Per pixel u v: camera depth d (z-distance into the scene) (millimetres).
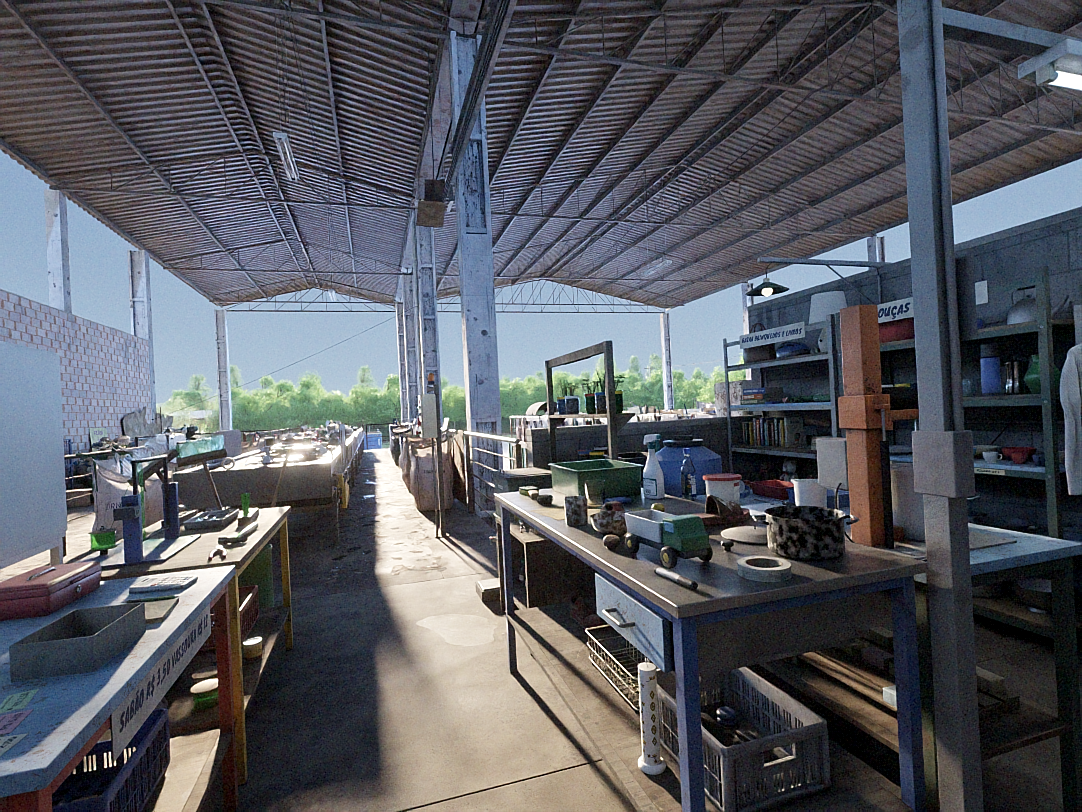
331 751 2044
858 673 1761
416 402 21145
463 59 7926
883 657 1777
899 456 3227
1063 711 1523
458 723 2186
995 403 2661
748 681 1594
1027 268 2862
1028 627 2571
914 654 1259
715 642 1162
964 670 1237
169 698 2025
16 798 767
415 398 21136
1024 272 2876
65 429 11872
